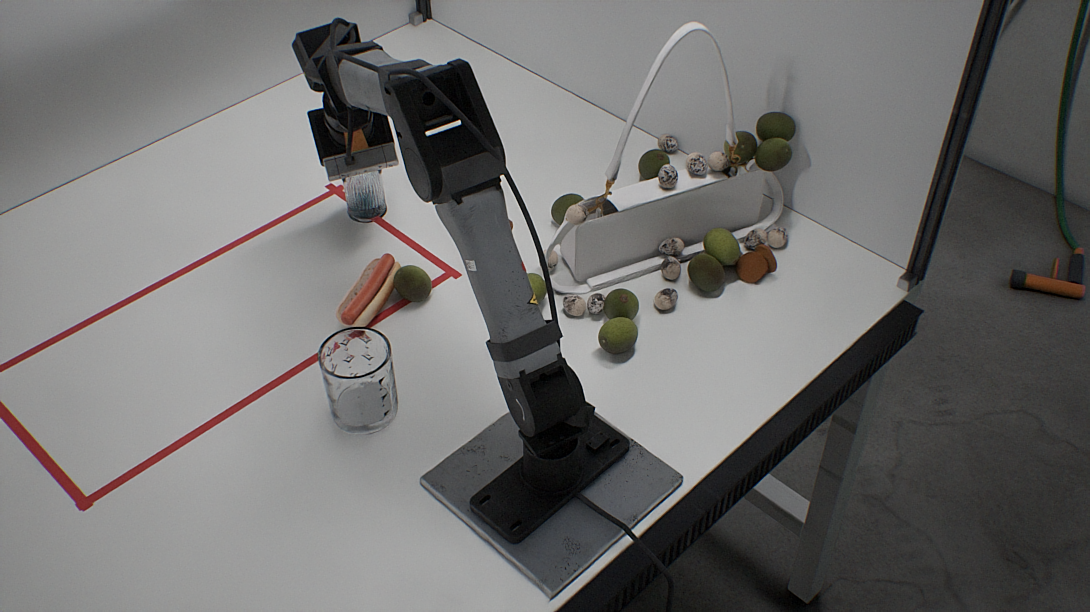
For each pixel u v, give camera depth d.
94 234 1.558
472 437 1.281
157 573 1.152
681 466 1.247
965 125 1.287
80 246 1.539
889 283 1.465
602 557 1.161
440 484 1.219
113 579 1.148
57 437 1.288
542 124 1.744
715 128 1.611
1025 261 2.663
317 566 1.156
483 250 1.102
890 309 1.431
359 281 1.436
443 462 1.241
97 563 1.162
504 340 1.117
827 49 1.396
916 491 2.171
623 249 1.468
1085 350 2.445
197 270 1.499
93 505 1.216
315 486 1.232
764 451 1.265
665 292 1.419
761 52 1.477
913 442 2.261
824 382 1.342
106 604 1.126
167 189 1.632
